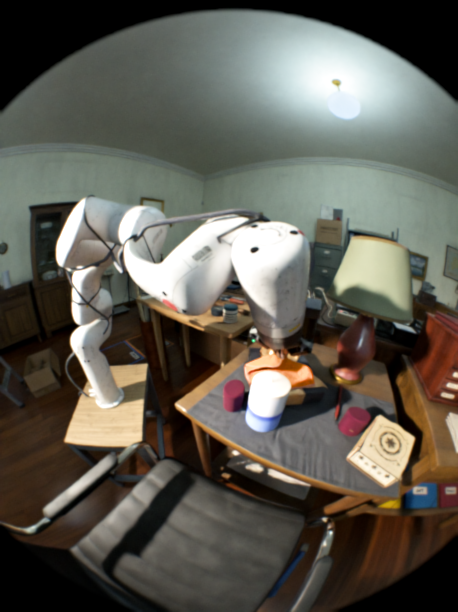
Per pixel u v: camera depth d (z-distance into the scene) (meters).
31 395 0.730
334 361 0.553
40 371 0.786
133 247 0.181
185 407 0.360
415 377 0.334
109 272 2.544
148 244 0.224
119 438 0.383
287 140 1.782
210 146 2.147
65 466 0.422
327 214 2.221
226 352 0.805
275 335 0.222
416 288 1.931
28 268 1.315
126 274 2.938
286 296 0.155
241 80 0.610
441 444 0.113
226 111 1.195
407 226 1.718
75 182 1.449
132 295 3.175
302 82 0.505
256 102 0.985
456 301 1.386
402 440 0.176
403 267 0.258
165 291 0.157
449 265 1.351
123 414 0.474
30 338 1.484
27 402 0.648
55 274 1.625
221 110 1.172
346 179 2.057
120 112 0.801
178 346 1.866
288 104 0.935
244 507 0.262
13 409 0.500
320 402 0.378
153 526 0.178
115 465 0.232
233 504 0.270
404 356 0.452
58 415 0.715
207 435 0.427
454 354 0.184
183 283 0.150
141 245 0.205
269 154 2.343
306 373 0.400
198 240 0.164
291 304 0.167
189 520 0.215
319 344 0.725
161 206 3.040
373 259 0.293
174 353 1.730
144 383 0.642
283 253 0.124
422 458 0.146
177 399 1.157
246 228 0.165
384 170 1.537
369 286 0.302
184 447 0.800
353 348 0.404
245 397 0.402
